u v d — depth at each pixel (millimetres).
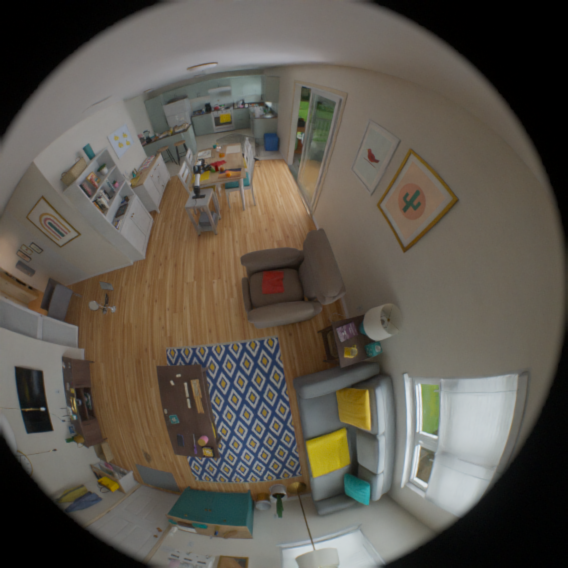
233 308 2209
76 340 1827
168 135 2863
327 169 1871
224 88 2942
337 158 1570
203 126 4098
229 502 921
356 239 1685
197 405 1333
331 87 986
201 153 2466
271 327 2125
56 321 1428
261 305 1775
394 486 611
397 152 769
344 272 2087
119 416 1505
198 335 2070
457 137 260
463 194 411
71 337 1720
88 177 1117
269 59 868
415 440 730
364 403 1075
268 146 3614
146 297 2242
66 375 1162
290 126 2543
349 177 1490
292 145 2961
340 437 1224
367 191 1265
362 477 863
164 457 1345
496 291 310
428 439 594
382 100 587
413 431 794
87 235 1493
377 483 663
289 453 1492
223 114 3754
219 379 1870
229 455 1467
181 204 2950
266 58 803
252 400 1782
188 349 1993
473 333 459
